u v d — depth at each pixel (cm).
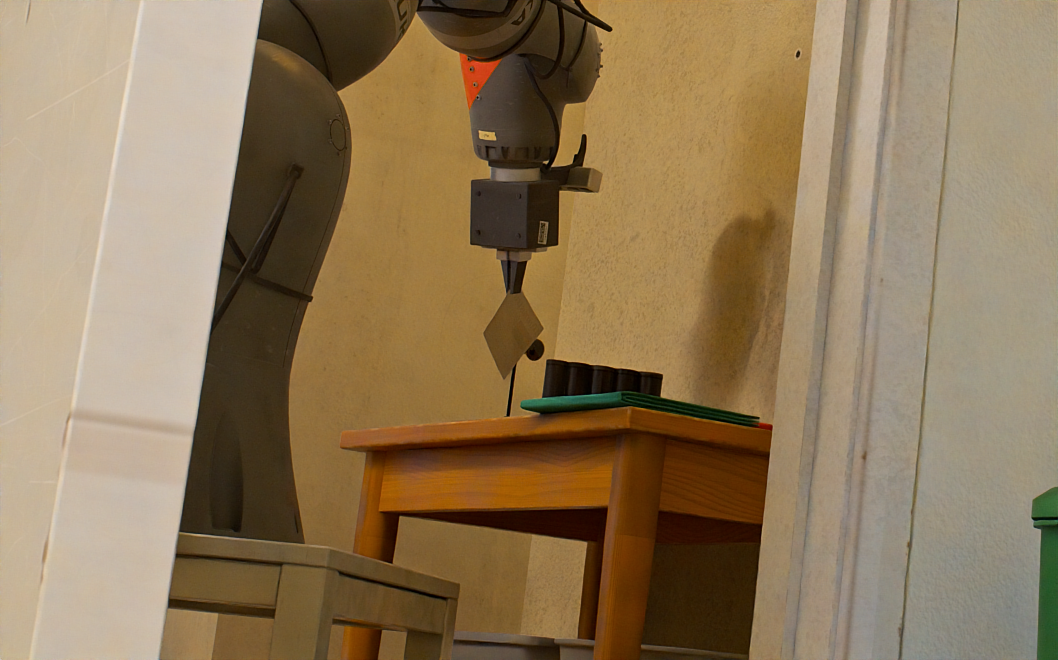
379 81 330.4
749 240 306.8
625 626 241.9
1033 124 205.2
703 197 317.8
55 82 89.3
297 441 316.3
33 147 90.3
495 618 329.1
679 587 302.2
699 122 322.7
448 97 336.1
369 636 287.0
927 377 195.0
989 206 201.2
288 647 187.4
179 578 189.5
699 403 307.8
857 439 190.3
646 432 244.6
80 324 78.6
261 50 216.0
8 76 97.1
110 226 79.0
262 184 210.9
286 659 187.2
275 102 212.7
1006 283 201.1
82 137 83.8
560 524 304.7
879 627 187.7
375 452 291.9
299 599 188.3
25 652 76.1
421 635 225.6
